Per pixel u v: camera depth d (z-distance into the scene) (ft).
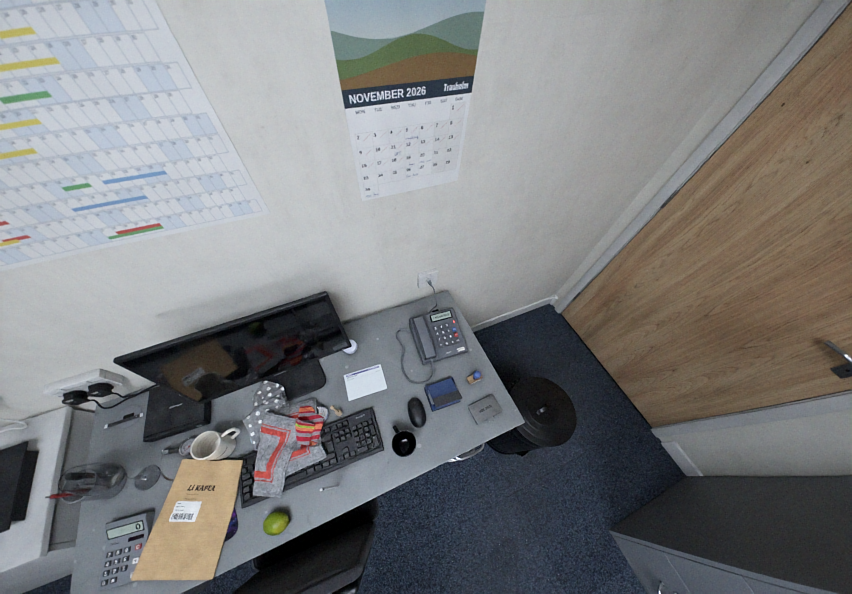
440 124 2.161
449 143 2.324
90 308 2.248
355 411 3.218
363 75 1.713
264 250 2.459
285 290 2.971
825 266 2.909
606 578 4.324
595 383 6.037
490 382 3.489
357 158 2.116
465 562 4.343
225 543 2.540
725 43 2.636
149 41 1.280
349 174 2.201
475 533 4.543
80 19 1.151
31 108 1.290
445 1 1.586
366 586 4.139
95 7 1.143
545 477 5.027
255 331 2.397
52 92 1.279
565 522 4.685
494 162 2.691
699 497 4.298
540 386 4.046
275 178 2.003
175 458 2.876
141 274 2.188
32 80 1.225
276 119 1.723
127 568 2.382
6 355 2.278
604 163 3.397
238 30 1.368
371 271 3.287
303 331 2.661
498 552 4.429
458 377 3.502
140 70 1.340
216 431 3.031
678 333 4.519
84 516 2.581
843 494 2.964
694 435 4.815
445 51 1.783
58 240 1.771
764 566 2.641
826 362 3.118
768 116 2.940
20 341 2.230
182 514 2.613
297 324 2.557
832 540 2.520
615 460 5.238
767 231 3.229
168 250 2.119
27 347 2.299
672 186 3.907
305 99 1.700
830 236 2.815
